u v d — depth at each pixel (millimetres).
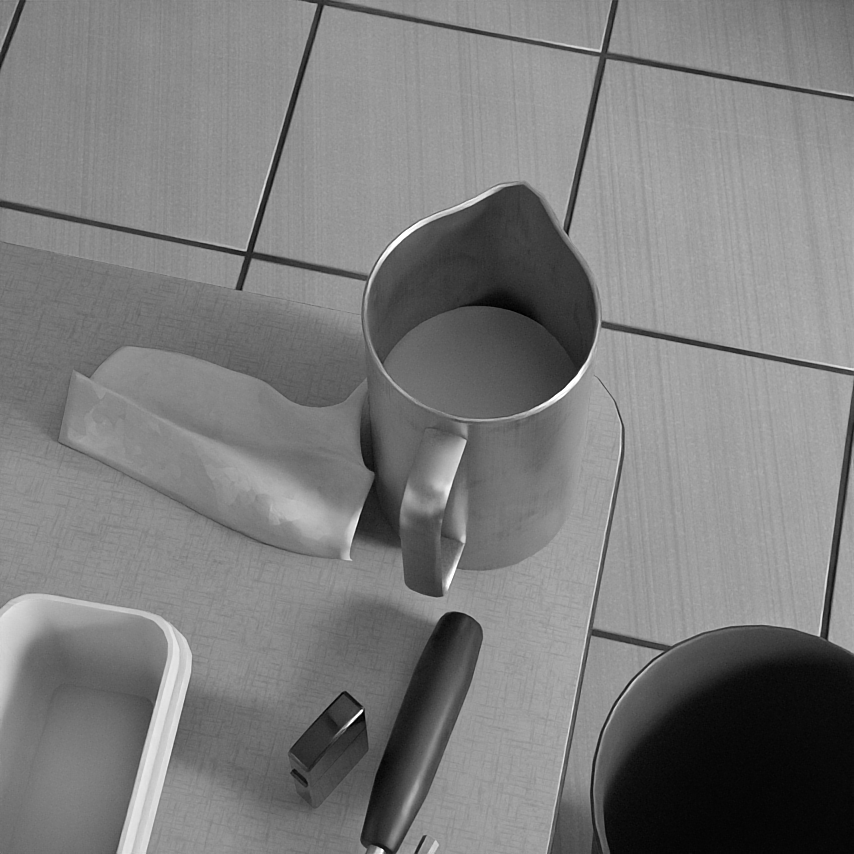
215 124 1902
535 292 866
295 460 899
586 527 913
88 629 841
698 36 1951
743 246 1845
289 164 1882
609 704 1645
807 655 1223
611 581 1694
